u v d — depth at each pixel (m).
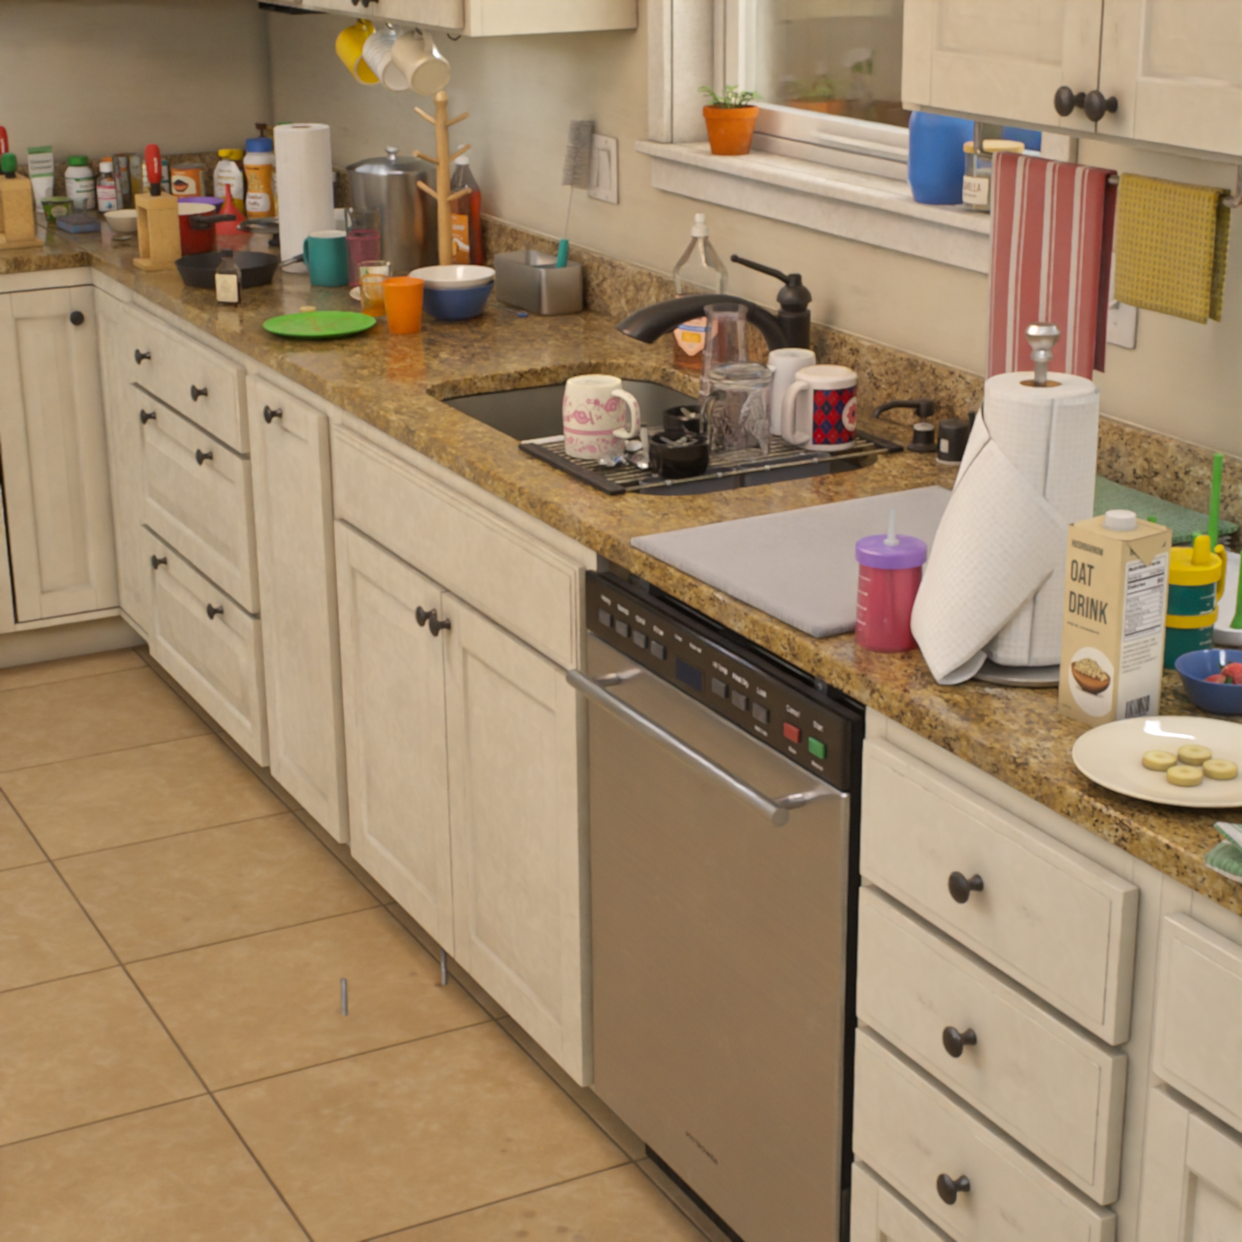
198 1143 3.217
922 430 3.179
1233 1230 1.937
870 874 2.364
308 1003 3.601
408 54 4.090
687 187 3.791
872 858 2.353
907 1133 2.378
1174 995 1.949
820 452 3.166
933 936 2.278
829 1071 2.507
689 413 3.225
